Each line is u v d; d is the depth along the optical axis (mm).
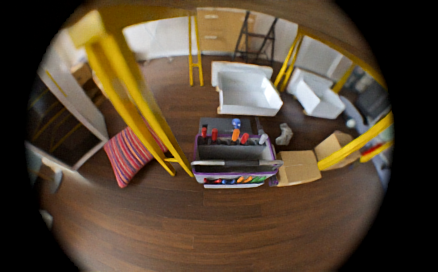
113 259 348
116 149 622
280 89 1216
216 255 432
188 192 625
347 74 803
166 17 212
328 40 398
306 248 394
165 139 300
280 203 576
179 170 699
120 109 201
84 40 72
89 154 683
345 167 667
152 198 593
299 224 489
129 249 407
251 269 376
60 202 451
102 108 1060
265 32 1508
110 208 525
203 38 1460
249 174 463
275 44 1661
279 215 537
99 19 60
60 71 354
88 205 503
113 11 71
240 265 394
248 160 415
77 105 491
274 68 1669
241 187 591
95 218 467
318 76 973
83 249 323
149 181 650
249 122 894
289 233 468
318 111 920
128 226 483
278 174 636
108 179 630
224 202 596
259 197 606
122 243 419
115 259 352
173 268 380
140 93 174
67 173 600
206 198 608
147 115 220
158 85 1257
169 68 1536
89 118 607
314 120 982
